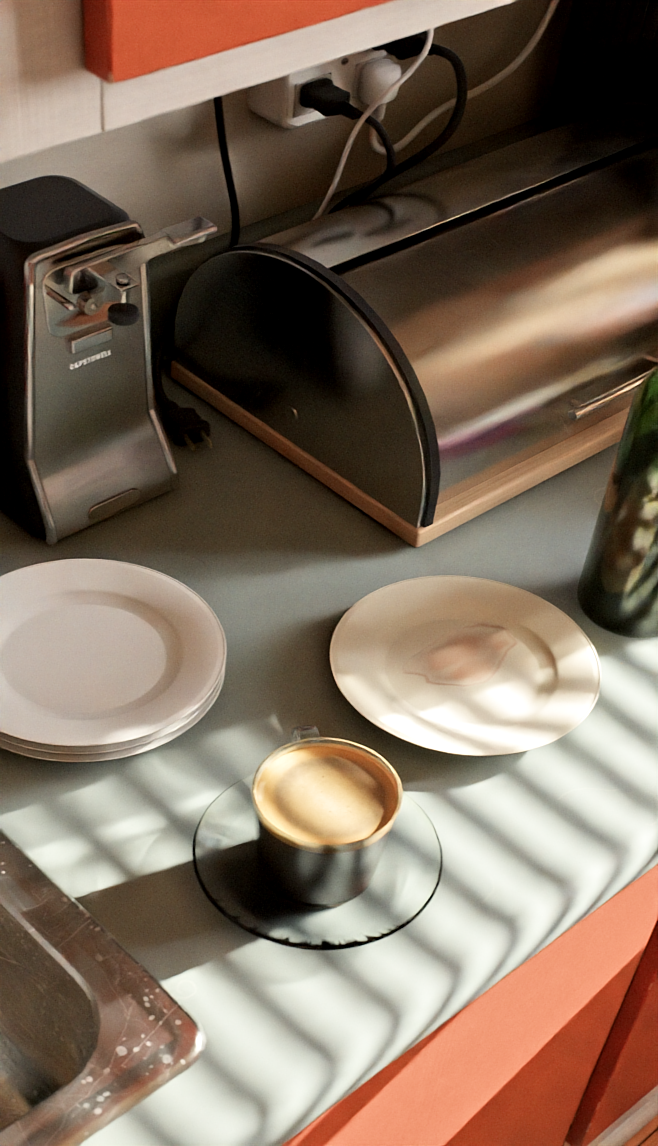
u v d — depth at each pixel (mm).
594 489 1245
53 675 1028
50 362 1068
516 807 1010
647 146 1294
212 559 1154
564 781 1029
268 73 789
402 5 822
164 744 1025
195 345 1255
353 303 1101
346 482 1196
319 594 1136
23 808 980
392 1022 894
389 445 1139
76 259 1028
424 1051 1081
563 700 1061
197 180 1260
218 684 1031
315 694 1067
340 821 905
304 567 1156
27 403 1076
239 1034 881
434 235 1174
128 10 687
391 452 1141
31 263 1004
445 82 1385
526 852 985
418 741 1020
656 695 1090
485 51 1395
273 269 1138
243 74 779
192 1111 847
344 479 1198
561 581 1166
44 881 938
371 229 1163
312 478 1229
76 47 705
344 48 813
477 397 1146
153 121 1195
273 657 1088
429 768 1028
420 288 1137
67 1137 828
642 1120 1755
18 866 944
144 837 971
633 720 1072
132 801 990
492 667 1086
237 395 1246
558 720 1045
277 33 750
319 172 1348
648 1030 1507
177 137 1220
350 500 1201
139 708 1008
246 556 1159
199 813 987
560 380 1196
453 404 1133
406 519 1166
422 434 1113
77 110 726
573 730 1061
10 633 1052
